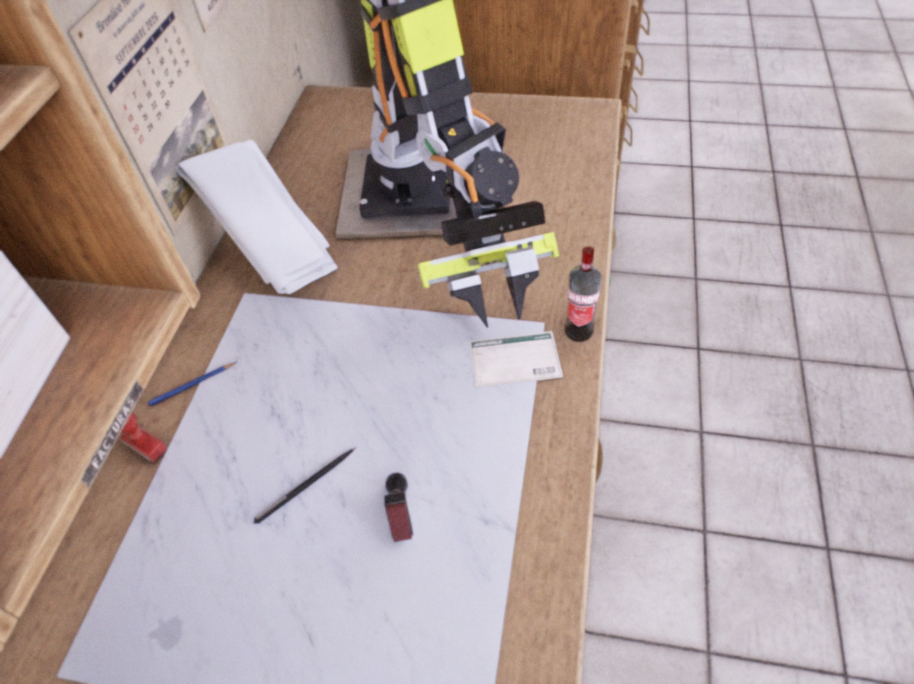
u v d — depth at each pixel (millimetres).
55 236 505
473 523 789
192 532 805
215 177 981
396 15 795
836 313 2087
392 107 971
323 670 702
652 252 2294
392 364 936
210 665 712
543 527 783
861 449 1806
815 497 1734
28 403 469
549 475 822
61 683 713
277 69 1258
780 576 1620
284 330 986
